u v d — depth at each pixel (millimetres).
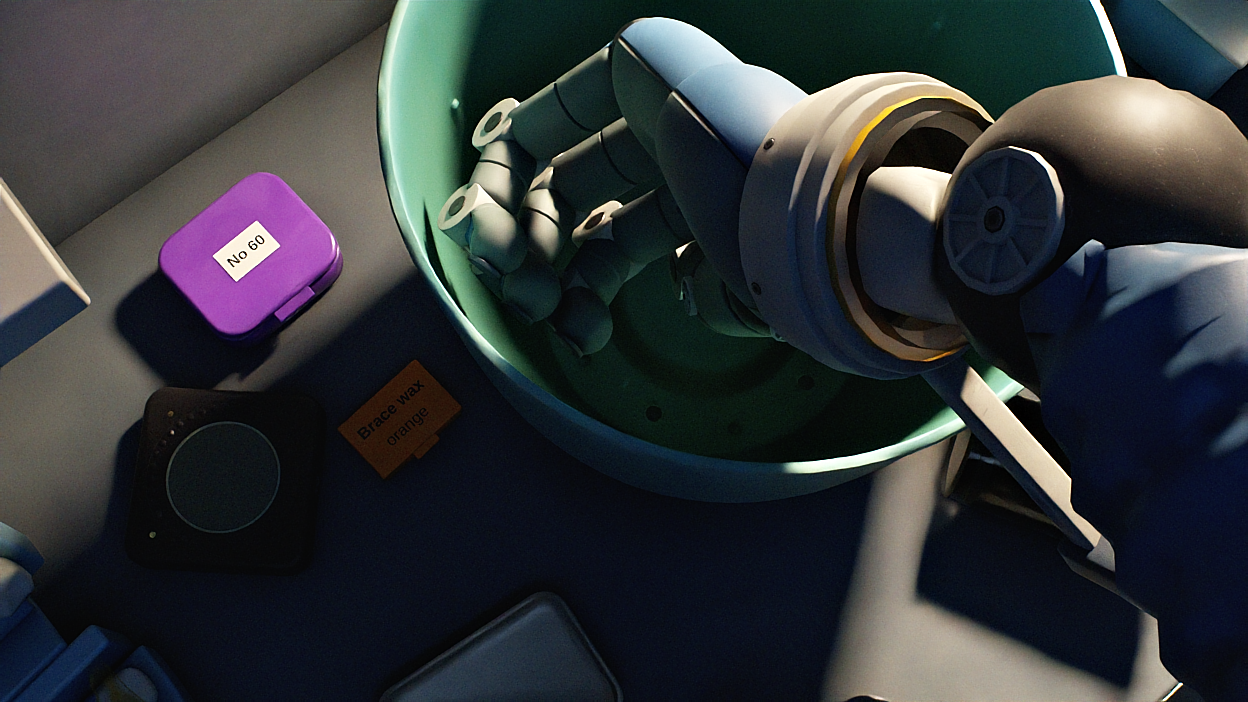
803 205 363
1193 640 261
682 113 409
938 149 423
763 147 386
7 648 627
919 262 335
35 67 609
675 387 722
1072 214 294
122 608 676
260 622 678
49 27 594
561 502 706
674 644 686
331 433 711
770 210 370
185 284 701
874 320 369
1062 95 315
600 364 726
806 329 375
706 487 531
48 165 673
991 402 403
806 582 700
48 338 719
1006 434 403
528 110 543
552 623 682
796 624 692
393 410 705
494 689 670
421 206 569
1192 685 277
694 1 692
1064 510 406
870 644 691
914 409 649
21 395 708
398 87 529
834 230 359
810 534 708
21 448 699
